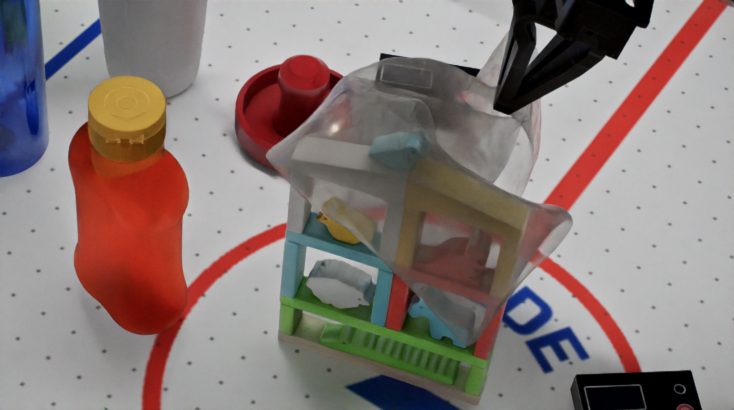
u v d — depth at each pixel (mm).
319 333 1121
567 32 875
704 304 1183
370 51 1314
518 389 1121
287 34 1317
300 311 1120
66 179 1200
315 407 1096
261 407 1092
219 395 1095
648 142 1280
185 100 1261
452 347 1074
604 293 1181
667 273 1198
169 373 1102
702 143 1285
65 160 1211
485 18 1351
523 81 980
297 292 1090
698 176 1262
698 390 1135
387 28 1333
